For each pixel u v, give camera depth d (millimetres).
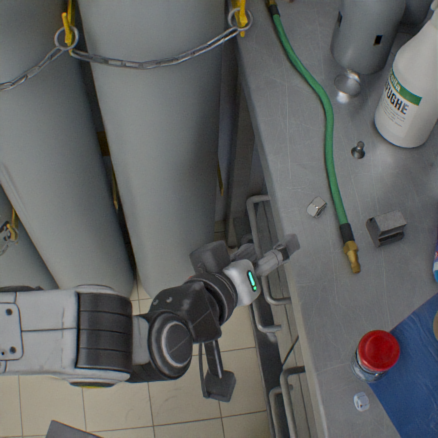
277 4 865
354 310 638
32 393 1456
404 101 672
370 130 759
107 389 1469
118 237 1304
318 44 836
